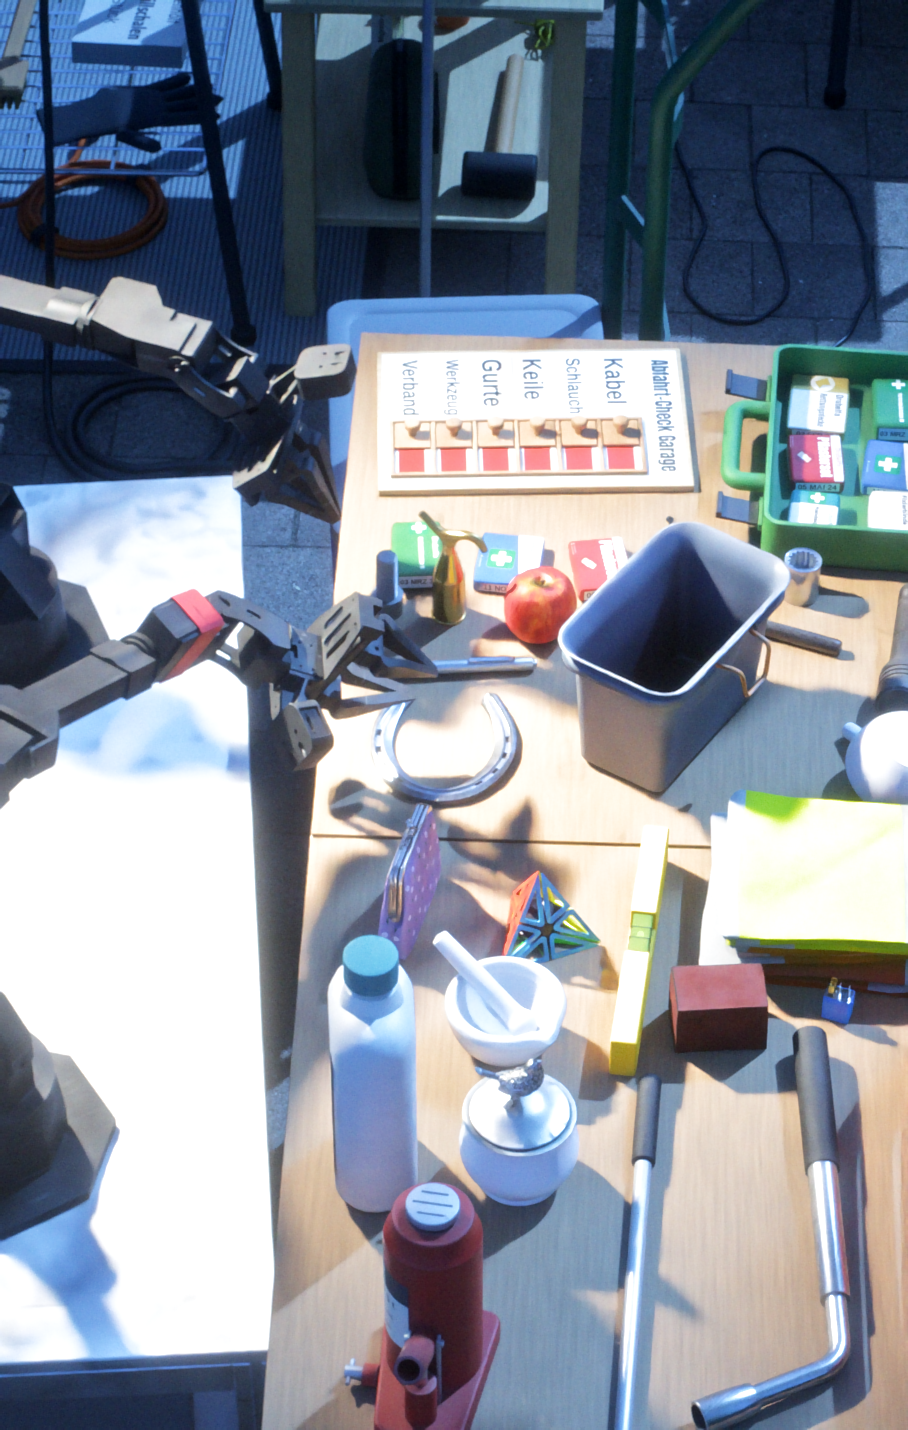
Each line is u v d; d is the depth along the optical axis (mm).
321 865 3397
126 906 3555
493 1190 3127
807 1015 3324
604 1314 3089
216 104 5031
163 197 5272
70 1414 3599
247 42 5574
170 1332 3229
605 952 3355
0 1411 3593
